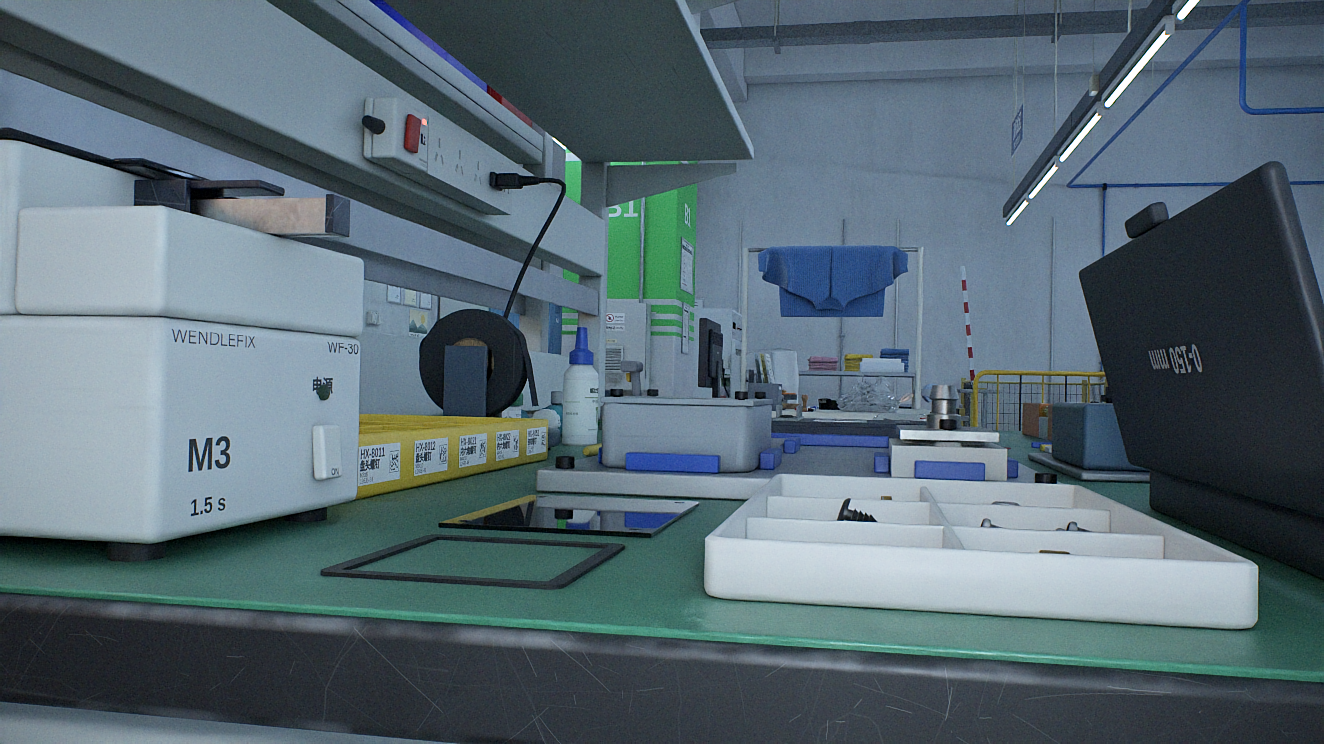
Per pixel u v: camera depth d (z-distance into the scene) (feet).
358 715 0.822
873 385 35.476
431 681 0.811
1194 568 0.826
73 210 1.020
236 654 0.843
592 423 3.182
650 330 21.395
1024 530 1.081
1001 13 33.072
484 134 5.117
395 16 4.612
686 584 0.969
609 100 4.460
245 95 2.410
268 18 2.496
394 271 4.181
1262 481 1.119
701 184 36.728
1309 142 33.039
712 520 1.446
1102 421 2.311
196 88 2.236
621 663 0.782
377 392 3.199
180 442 1.031
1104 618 0.840
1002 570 0.854
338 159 2.852
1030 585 0.850
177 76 2.174
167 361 1.010
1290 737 0.695
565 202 4.945
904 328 35.314
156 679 0.856
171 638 0.854
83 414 1.012
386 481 1.686
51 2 1.838
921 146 35.315
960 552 0.862
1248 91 33.405
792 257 17.882
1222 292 1.096
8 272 1.034
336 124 2.822
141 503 0.998
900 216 35.406
